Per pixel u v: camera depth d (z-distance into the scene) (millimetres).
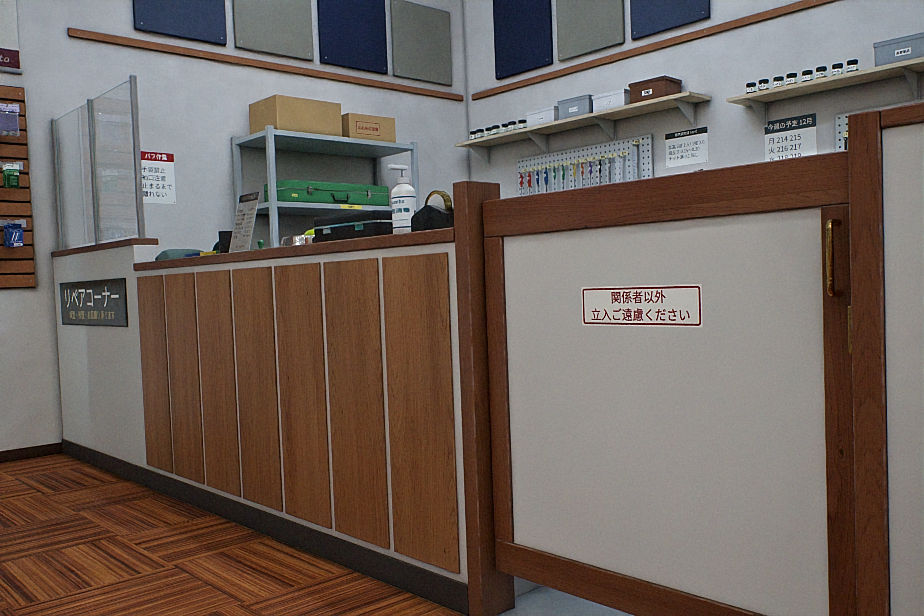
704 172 1569
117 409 3830
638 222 1686
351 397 2401
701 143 4979
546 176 5809
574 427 1853
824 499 1442
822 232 1410
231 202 5121
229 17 5107
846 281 1385
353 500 2423
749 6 4708
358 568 2424
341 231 2678
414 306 2164
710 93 4918
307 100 5017
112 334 3824
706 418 1605
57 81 4434
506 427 2000
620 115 5286
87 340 4083
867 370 1324
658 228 1662
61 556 2679
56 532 2955
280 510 2744
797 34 4513
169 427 3382
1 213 4235
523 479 1980
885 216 1298
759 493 1532
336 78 5622
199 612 2166
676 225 1631
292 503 2684
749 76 4731
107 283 3812
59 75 4440
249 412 2866
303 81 5467
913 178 1265
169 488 3415
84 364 4135
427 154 6197
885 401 1312
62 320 4328
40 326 4381
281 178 5358
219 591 2313
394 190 2314
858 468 1343
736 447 1561
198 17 4939
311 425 2572
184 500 3311
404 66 6007
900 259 1285
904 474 1298
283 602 2214
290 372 2648
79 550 2735
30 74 4343
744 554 1561
